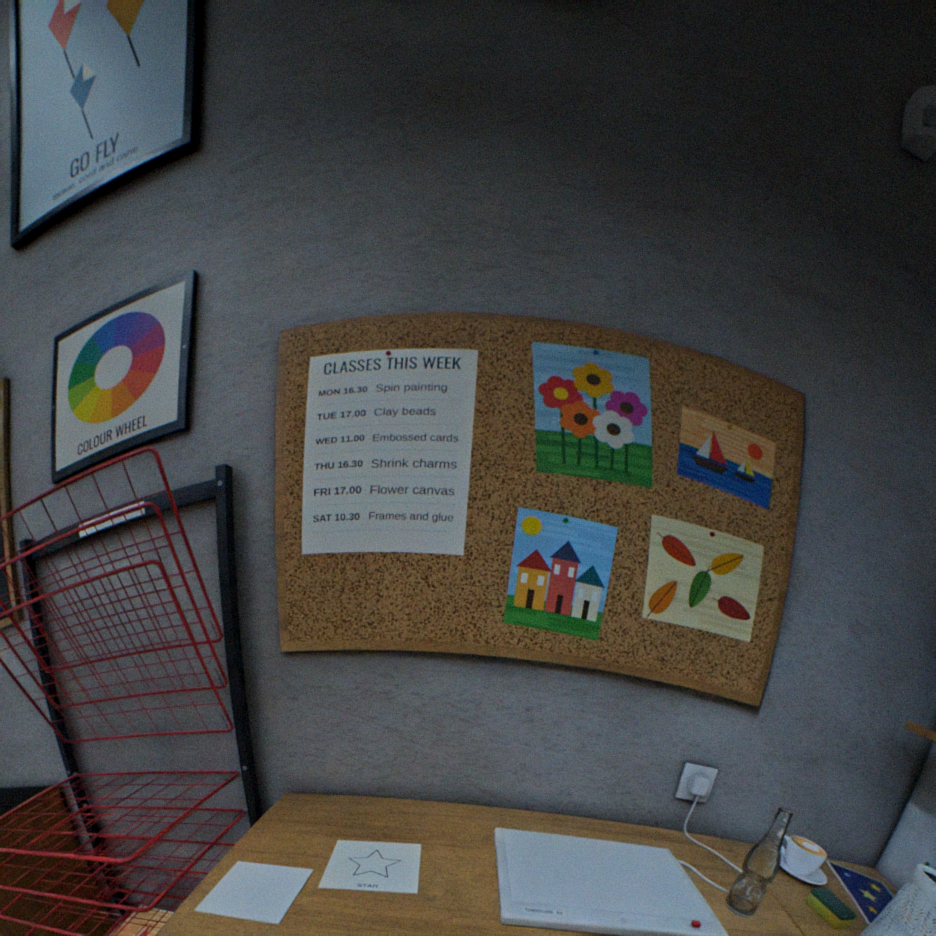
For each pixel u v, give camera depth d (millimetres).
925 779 591
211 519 594
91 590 679
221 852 981
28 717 885
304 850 716
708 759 756
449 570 618
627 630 628
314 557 624
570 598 614
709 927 535
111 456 480
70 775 939
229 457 514
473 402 420
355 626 698
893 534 343
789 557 460
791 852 703
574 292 245
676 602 576
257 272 240
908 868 663
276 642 747
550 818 857
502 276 244
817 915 596
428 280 263
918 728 498
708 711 698
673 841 804
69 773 935
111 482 525
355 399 431
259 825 794
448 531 575
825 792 726
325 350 364
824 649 552
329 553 618
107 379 353
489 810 874
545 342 321
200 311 288
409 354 367
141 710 858
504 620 658
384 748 861
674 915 557
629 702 725
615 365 325
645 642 634
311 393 423
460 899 611
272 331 339
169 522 594
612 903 578
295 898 601
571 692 736
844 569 439
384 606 670
